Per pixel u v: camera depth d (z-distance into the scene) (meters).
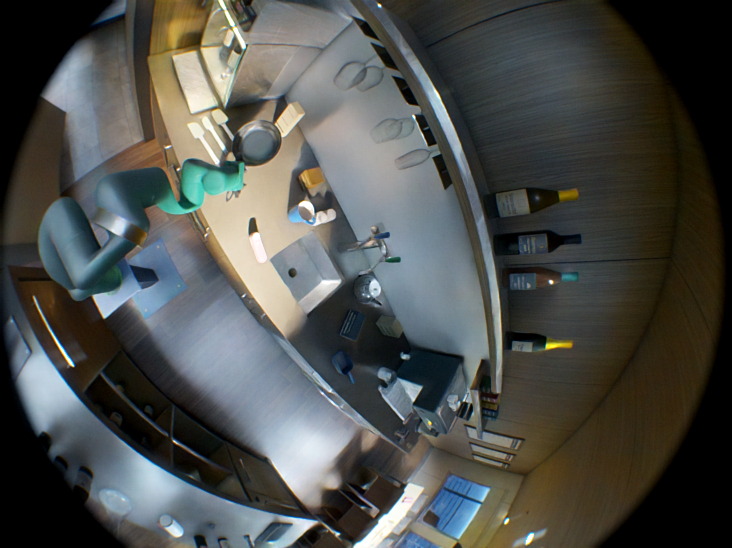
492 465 2.626
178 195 1.190
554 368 0.817
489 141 0.546
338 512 1.829
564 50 0.190
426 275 1.073
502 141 0.518
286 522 0.688
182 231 1.234
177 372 1.119
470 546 1.275
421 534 1.929
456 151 0.401
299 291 1.217
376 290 1.145
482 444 2.115
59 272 0.112
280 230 0.916
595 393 0.646
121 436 0.299
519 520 0.860
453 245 0.873
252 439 1.444
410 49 0.294
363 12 0.261
